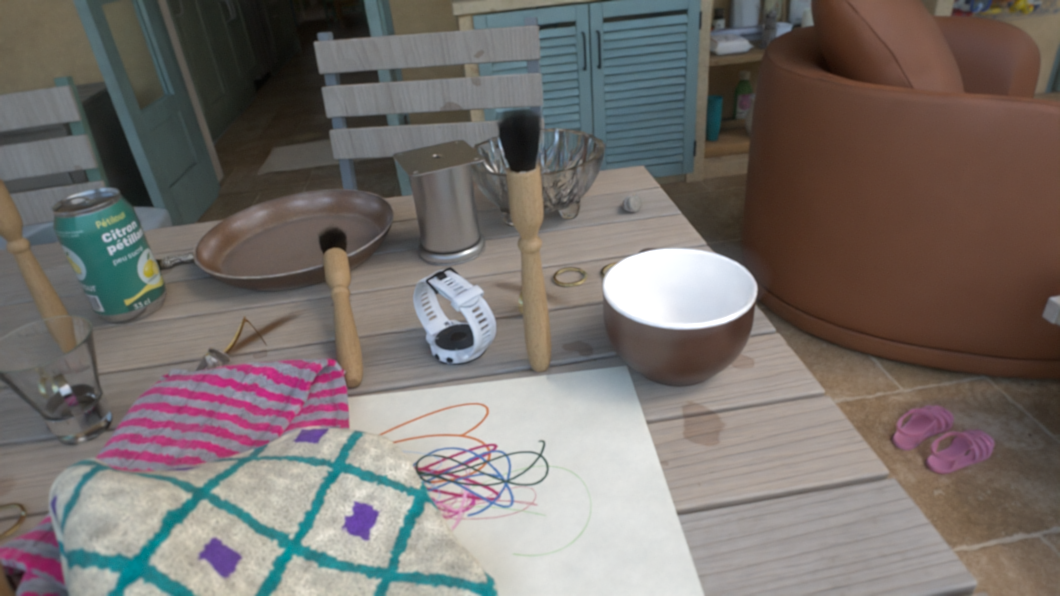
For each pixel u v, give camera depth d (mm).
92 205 571
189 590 280
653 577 345
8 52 2607
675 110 2496
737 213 2397
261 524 332
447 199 628
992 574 1116
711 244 2212
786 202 1630
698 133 2568
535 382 490
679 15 2325
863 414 1473
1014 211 1316
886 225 1448
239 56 4162
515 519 384
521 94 1215
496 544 371
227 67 3933
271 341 569
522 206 424
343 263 592
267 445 399
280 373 462
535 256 449
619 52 2355
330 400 461
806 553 350
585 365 504
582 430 443
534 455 427
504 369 509
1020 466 1308
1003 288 1399
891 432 1419
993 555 1147
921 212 1394
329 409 454
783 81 1554
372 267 670
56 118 1095
